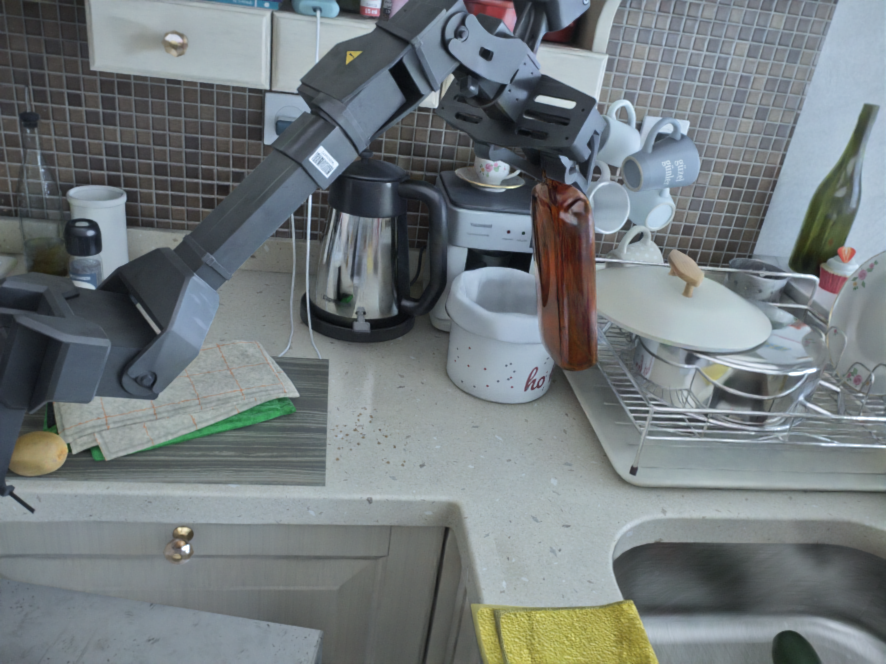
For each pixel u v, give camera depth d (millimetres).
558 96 560
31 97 1138
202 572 855
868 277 1054
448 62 499
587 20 1061
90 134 1173
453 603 922
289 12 966
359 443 879
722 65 1249
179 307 437
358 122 486
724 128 1301
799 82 1280
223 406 864
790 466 952
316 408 928
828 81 1291
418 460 865
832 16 1235
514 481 853
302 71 981
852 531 878
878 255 1043
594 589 717
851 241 1446
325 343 1090
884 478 956
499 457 891
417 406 969
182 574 852
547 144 550
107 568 836
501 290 1086
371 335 1101
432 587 910
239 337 1072
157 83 1151
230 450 830
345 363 1045
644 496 859
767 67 1260
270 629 751
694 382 896
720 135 1306
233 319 1120
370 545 861
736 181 1350
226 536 828
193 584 859
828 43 1261
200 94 1167
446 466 862
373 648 943
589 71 1028
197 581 858
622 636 660
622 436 964
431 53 487
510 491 835
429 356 1096
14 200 1205
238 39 953
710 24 1216
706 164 1328
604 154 1195
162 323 433
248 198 475
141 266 478
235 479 787
